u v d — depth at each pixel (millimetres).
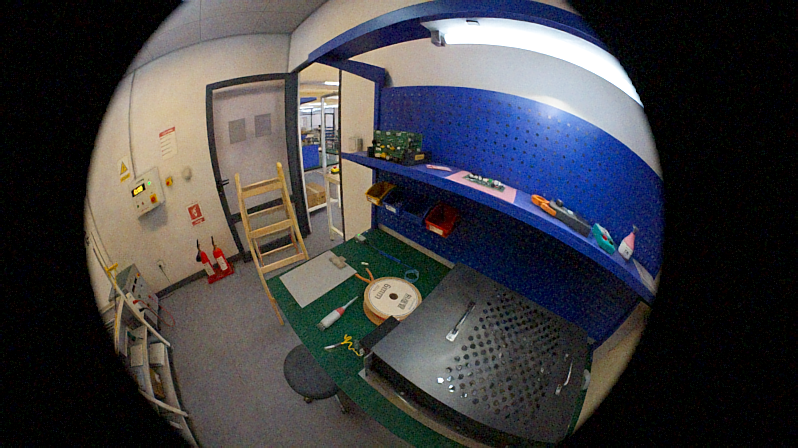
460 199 714
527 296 574
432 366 291
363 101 930
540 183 445
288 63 1390
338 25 766
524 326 329
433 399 233
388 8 510
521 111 402
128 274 469
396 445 496
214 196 1470
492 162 590
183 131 929
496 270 675
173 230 1146
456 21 188
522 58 308
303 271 846
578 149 289
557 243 439
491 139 530
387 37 364
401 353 324
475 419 160
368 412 333
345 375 446
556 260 445
